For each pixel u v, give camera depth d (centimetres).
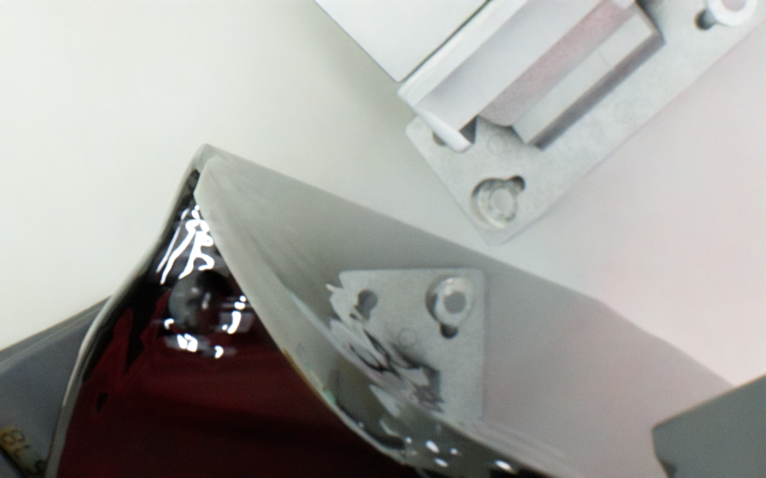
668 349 23.4
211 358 26.3
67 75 29.2
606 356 19.9
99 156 29.7
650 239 26.1
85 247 30.6
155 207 29.6
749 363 26.3
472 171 25.7
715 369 26.6
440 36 23.6
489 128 25.4
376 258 20.2
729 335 26.2
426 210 27.5
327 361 13.7
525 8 22.4
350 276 17.9
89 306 31.2
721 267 25.8
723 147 24.9
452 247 25.0
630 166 25.7
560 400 15.4
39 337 31.2
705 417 9.4
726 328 26.2
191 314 25.9
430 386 13.6
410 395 12.9
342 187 28.0
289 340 14.7
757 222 25.2
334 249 19.5
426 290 19.2
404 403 12.5
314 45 27.1
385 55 24.1
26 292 31.6
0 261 31.6
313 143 27.8
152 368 26.2
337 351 13.6
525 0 21.7
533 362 17.1
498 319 19.2
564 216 26.6
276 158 28.2
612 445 14.2
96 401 26.2
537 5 22.3
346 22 24.2
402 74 24.1
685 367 22.0
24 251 31.2
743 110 24.5
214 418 26.4
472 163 25.6
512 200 26.8
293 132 27.9
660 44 23.3
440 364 14.8
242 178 22.7
